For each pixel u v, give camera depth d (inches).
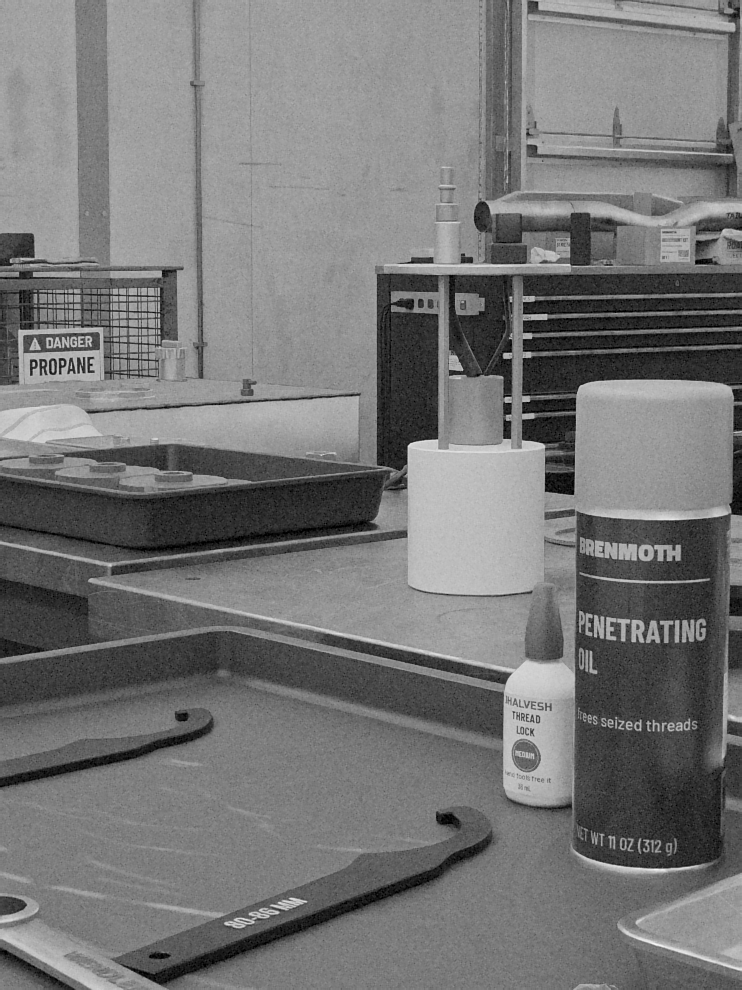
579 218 250.55
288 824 35.98
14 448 80.52
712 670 32.81
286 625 49.10
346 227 297.80
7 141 259.00
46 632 63.46
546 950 29.50
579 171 324.78
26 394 145.94
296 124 289.90
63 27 262.96
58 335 225.64
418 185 306.48
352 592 53.13
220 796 37.82
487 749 41.34
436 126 307.84
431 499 52.68
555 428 250.07
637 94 332.28
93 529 61.79
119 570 58.34
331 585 54.23
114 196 270.52
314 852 34.31
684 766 32.72
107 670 46.05
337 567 57.28
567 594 52.78
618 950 29.49
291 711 44.75
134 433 135.08
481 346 242.85
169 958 28.57
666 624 32.38
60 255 265.77
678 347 258.59
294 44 288.37
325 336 297.00
